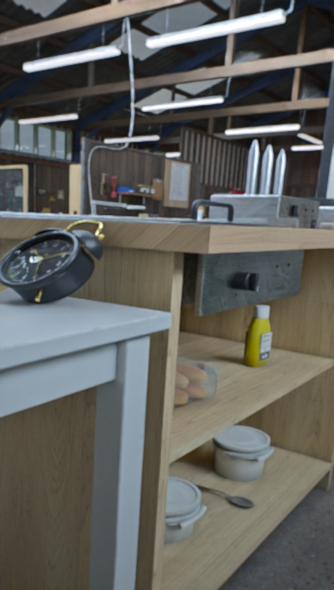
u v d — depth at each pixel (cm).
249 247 68.8
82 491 82.4
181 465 141.6
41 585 92.2
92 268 65.2
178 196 732.1
